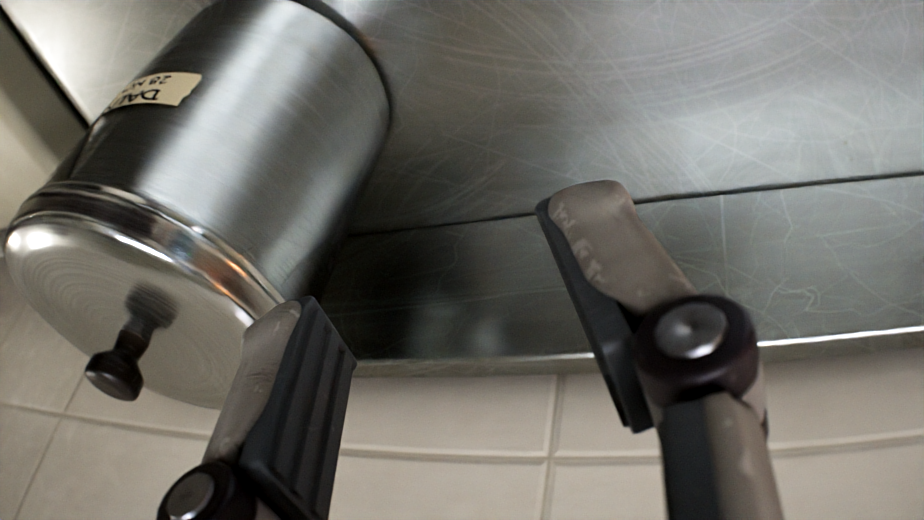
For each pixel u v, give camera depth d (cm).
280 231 21.4
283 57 24.5
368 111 28.2
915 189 26.9
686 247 30.0
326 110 25.1
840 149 27.8
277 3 26.5
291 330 8.7
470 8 26.4
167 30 29.6
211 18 25.6
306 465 7.2
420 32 27.8
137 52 31.0
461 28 27.3
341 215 25.8
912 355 24.1
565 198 8.4
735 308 5.3
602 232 7.4
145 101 21.1
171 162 19.3
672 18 24.8
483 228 36.1
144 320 20.2
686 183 31.7
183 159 19.6
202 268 18.1
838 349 24.3
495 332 30.6
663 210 32.2
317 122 24.4
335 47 26.8
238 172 20.6
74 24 29.9
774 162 29.4
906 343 23.1
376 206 37.5
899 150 26.9
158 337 21.0
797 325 24.8
